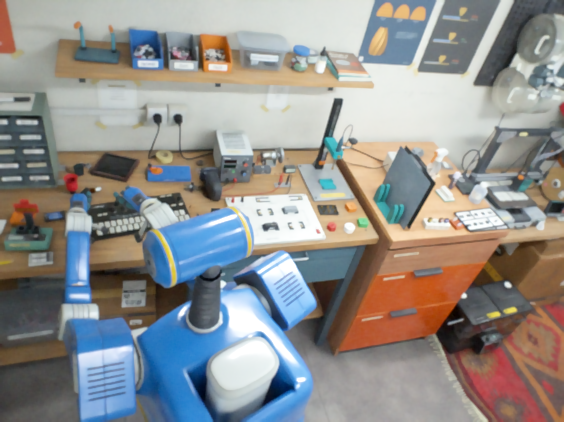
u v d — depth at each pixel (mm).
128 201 1396
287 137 2257
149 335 960
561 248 2654
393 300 2204
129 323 2114
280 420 939
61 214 1664
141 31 1656
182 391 886
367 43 2020
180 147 1962
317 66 1824
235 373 878
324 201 2038
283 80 1736
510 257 2817
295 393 943
